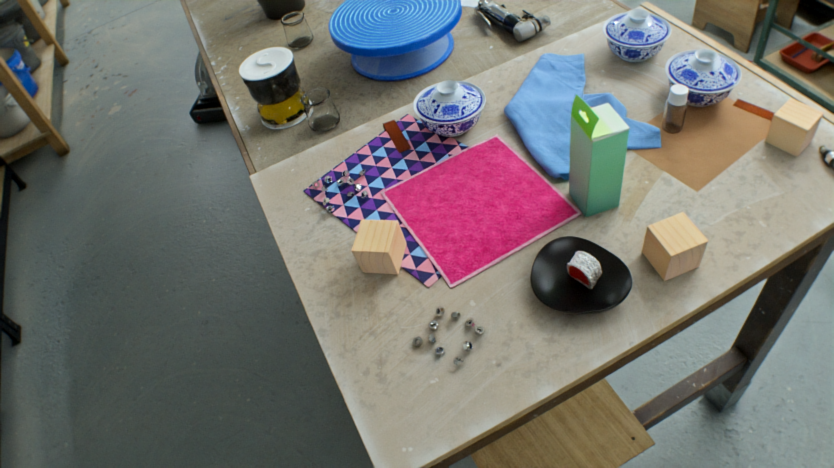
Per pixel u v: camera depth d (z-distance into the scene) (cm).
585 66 113.9
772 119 89.4
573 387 74.4
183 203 250.9
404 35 116.5
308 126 119.3
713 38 263.6
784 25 260.5
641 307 77.8
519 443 125.1
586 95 106.3
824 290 172.4
